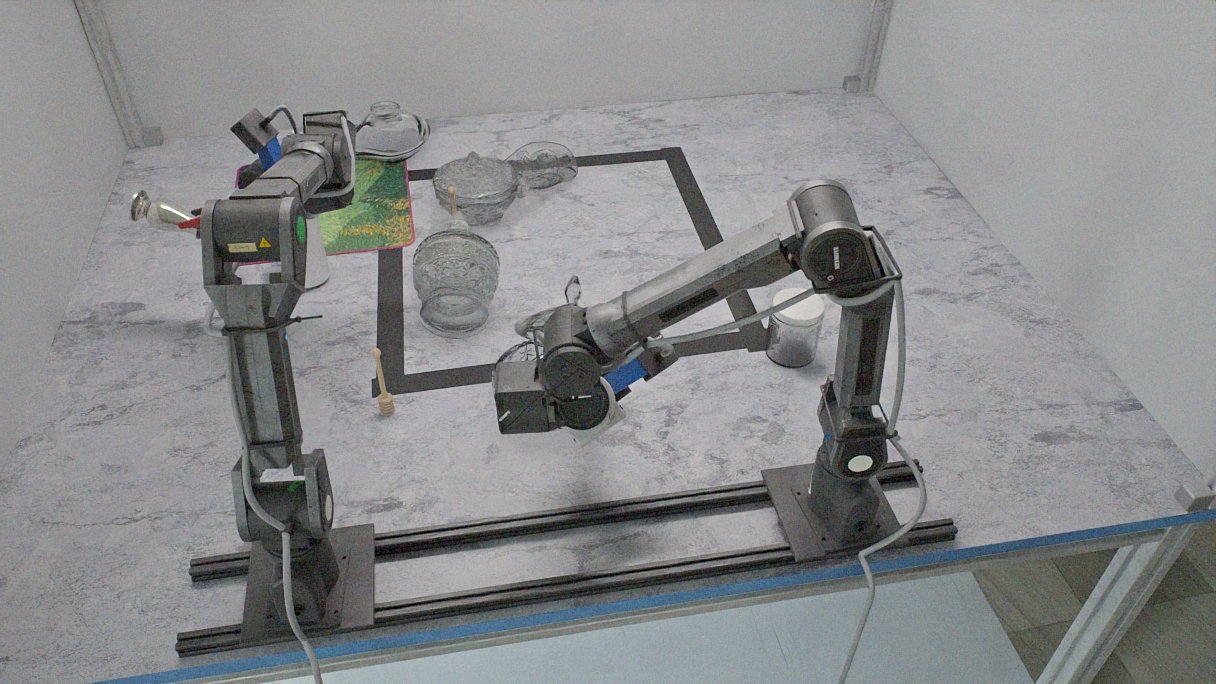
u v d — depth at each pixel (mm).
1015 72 1499
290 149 1083
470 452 1218
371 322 1411
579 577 1052
